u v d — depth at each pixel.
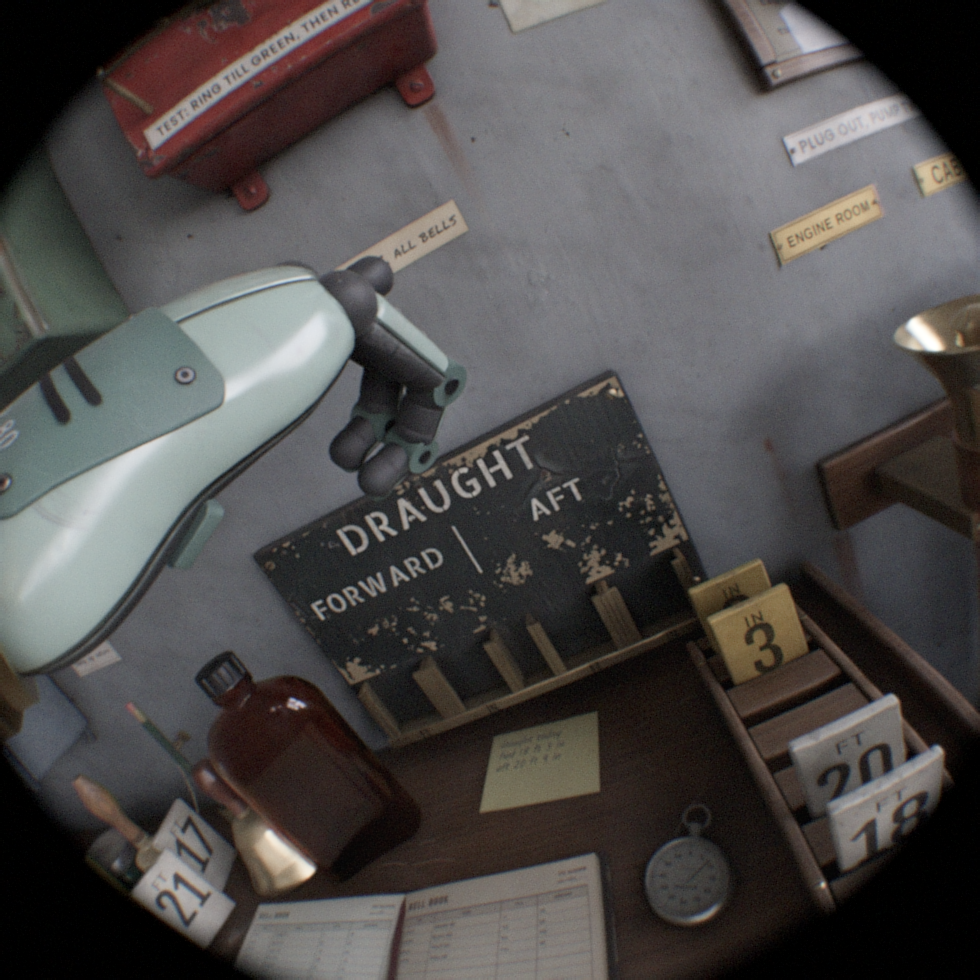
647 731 0.362
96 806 0.374
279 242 0.348
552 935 0.248
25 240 0.278
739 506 0.403
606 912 0.253
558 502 0.389
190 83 0.242
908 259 0.338
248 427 0.082
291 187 0.336
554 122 0.320
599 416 0.367
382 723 0.438
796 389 0.372
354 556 0.408
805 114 0.310
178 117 0.247
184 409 0.074
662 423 0.384
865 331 0.356
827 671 0.287
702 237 0.341
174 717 0.493
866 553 0.415
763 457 0.390
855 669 0.275
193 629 0.455
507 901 0.280
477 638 0.430
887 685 0.290
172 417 0.073
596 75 0.309
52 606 0.061
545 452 0.376
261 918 0.337
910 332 0.285
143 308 0.364
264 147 0.307
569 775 0.358
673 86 0.310
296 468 0.402
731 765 0.303
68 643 0.063
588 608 0.418
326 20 0.232
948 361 0.237
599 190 0.333
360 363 0.136
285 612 0.445
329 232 0.346
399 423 0.145
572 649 0.431
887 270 0.341
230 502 0.413
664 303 0.356
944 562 0.417
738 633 0.305
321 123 0.316
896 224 0.330
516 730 0.429
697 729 0.341
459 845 0.346
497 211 0.340
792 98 0.307
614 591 0.390
